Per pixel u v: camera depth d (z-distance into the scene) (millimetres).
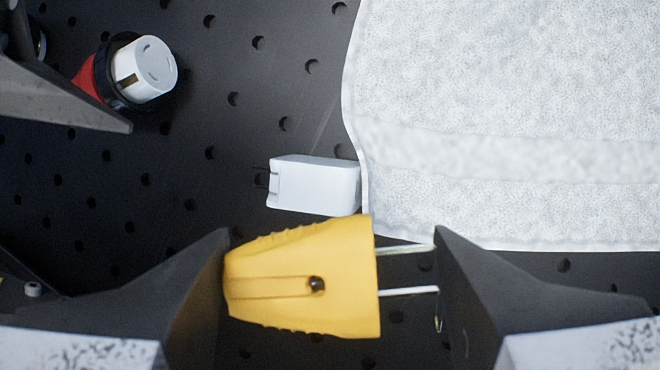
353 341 393
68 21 421
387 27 354
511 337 79
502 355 80
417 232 366
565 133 334
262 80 384
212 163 402
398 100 359
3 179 461
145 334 84
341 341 395
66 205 442
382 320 386
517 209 349
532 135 340
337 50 369
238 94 402
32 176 450
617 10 313
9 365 71
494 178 350
